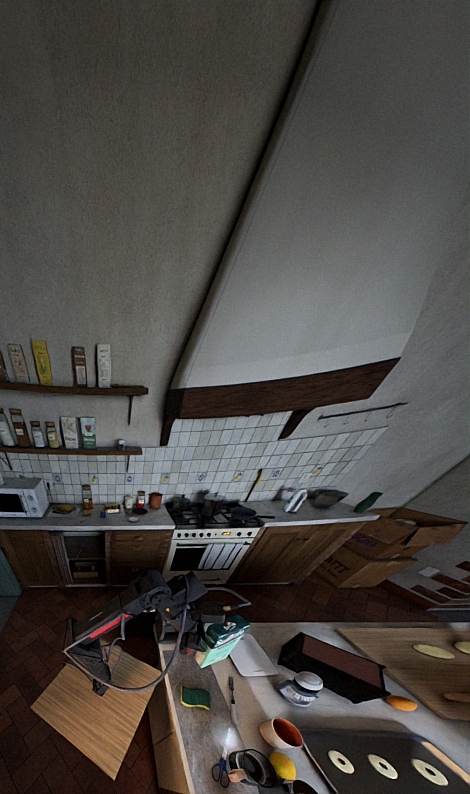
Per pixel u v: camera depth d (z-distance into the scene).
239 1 1.104
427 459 2.170
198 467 2.045
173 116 1.176
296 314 1.213
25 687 1.680
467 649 0.925
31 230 1.298
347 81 1.031
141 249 1.325
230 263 1.196
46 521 1.946
